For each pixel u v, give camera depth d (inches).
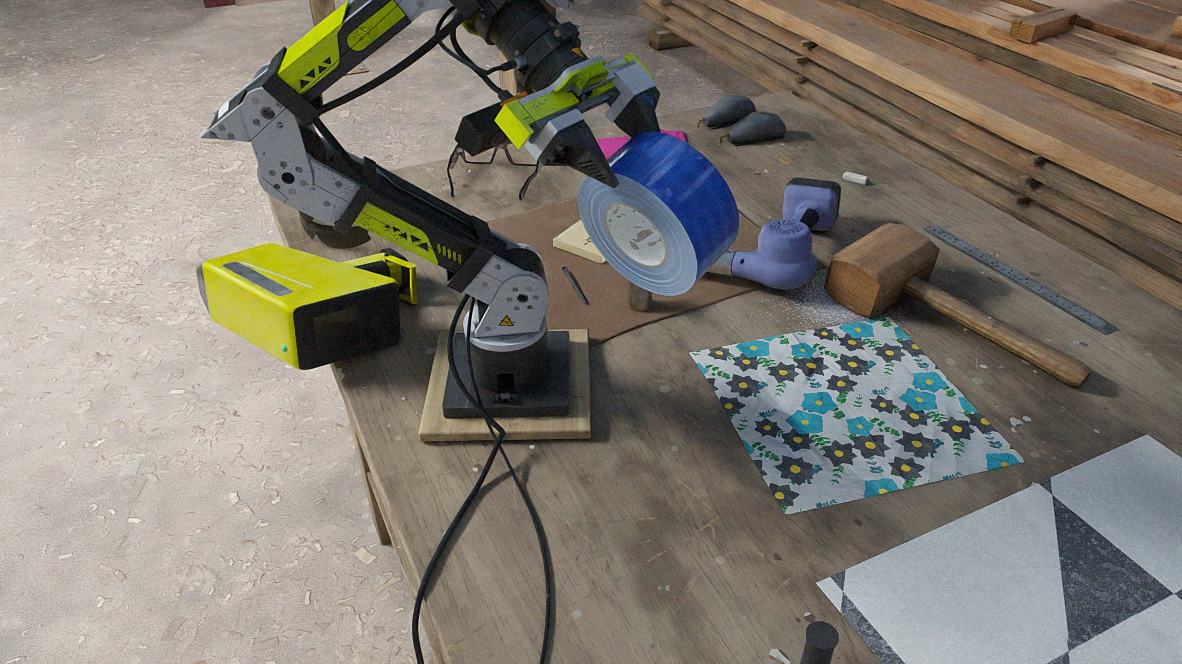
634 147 29.98
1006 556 32.53
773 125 61.92
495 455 36.03
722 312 45.43
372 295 40.89
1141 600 30.95
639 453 37.05
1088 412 39.05
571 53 29.47
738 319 44.92
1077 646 29.47
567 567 32.24
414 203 34.30
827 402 39.58
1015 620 30.29
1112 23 131.05
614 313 45.31
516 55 29.77
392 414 39.11
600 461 36.67
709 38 158.06
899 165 59.38
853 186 56.90
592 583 31.66
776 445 37.36
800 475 35.93
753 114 61.96
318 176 31.77
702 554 32.70
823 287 47.29
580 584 31.62
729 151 61.30
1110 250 95.36
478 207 54.78
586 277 48.10
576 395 39.19
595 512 34.39
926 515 34.21
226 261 42.43
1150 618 30.35
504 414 37.93
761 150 61.41
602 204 30.85
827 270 48.68
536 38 29.33
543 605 30.90
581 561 32.46
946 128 111.11
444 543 32.89
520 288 35.80
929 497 34.97
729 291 46.92
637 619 30.43
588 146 28.56
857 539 33.26
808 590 31.38
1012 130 102.50
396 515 34.31
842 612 30.57
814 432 38.00
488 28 29.75
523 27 29.35
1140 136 113.63
